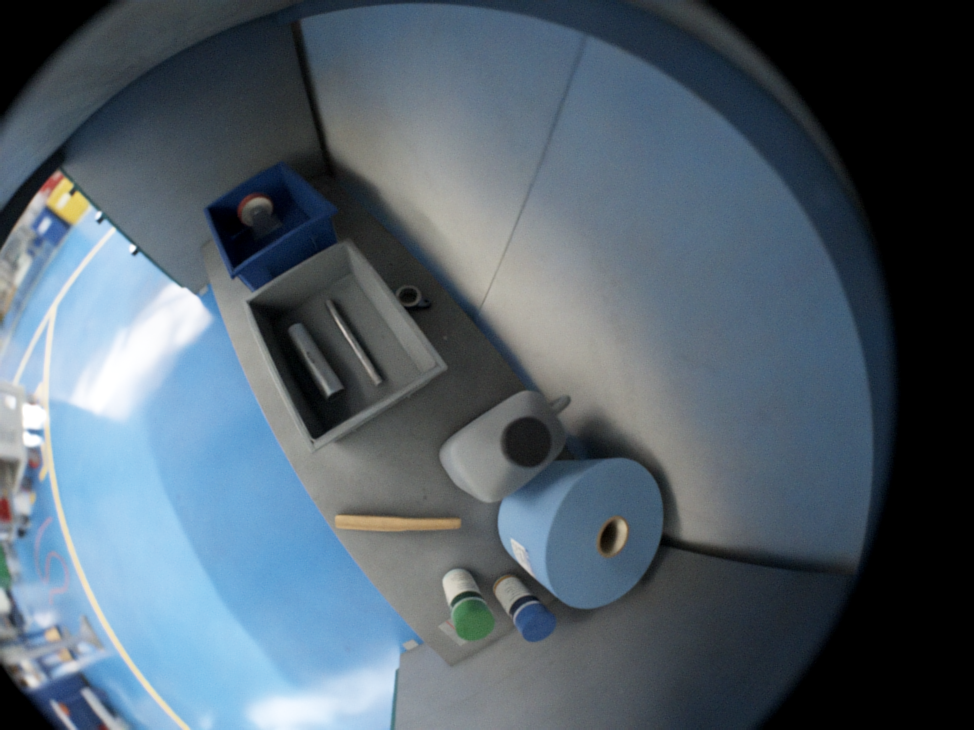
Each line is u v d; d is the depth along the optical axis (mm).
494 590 511
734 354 177
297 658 603
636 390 372
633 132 143
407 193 614
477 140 330
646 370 333
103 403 816
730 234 120
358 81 385
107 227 1190
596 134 181
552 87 169
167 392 827
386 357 652
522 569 534
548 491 408
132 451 768
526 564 408
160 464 760
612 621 321
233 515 728
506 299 574
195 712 432
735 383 188
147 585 628
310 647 619
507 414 411
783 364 110
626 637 261
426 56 236
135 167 359
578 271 357
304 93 502
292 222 772
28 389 844
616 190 216
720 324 183
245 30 201
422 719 314
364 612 661
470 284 665
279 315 678
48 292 1101
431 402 631
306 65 431
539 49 130
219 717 450
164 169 440
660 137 121
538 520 384
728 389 201
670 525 396
